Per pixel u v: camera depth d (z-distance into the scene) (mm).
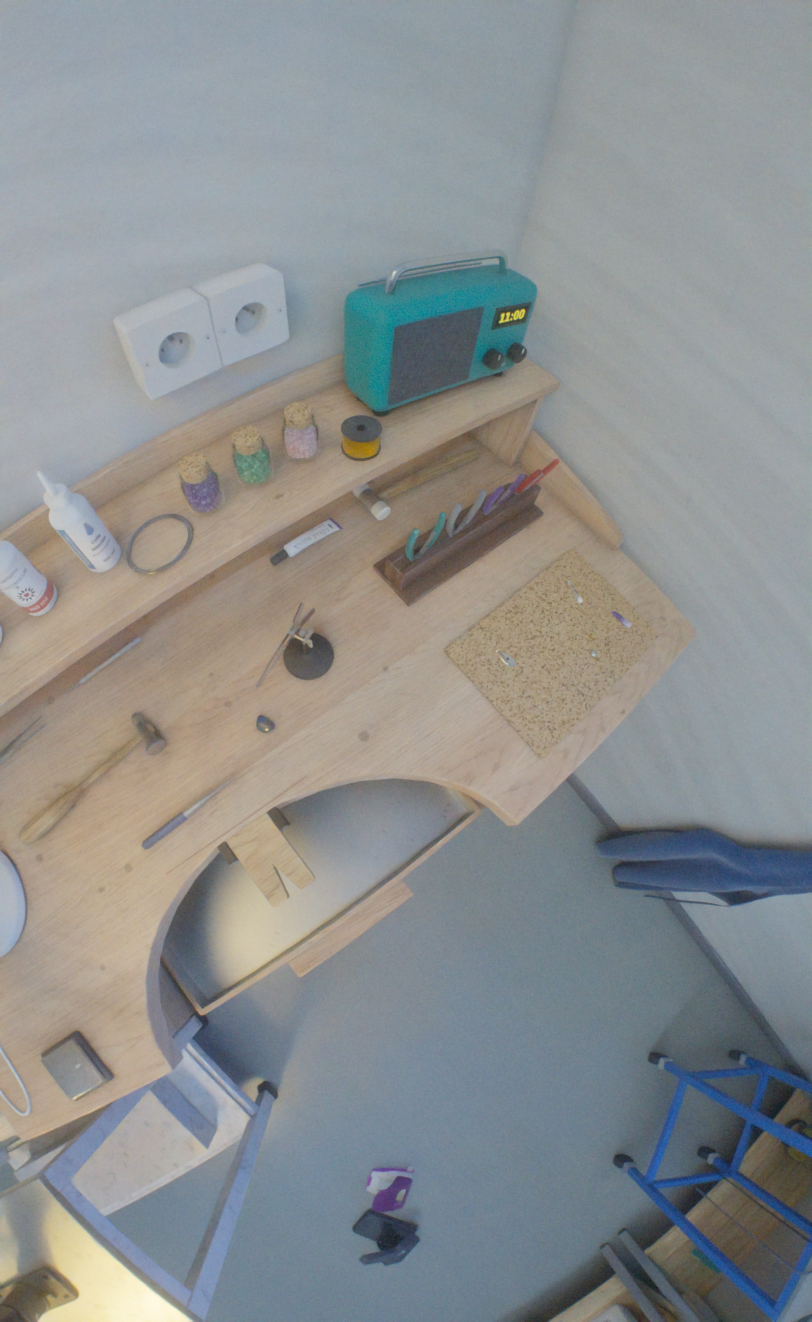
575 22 211
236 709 589
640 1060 1069
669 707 873
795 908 750
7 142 158
